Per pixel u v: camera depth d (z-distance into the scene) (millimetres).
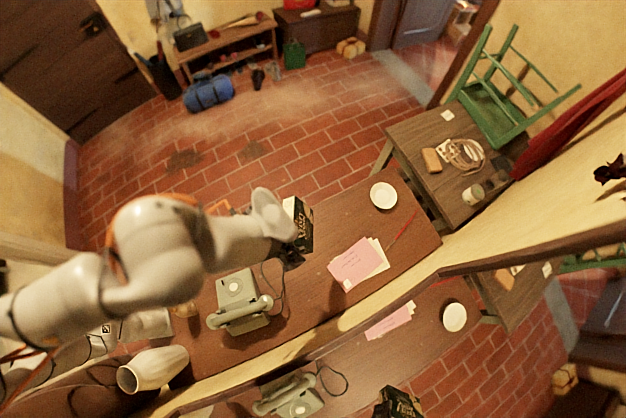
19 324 107
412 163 947
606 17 439
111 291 148
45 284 127
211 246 244
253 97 2053
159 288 156
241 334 730
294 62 2088
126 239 162
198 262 191
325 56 2245
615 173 153
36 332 113
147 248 161
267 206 322
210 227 243
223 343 719
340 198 877
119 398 436
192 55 1664
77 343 284
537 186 527
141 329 570
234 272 795
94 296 139
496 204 796
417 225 843
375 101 2034
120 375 433
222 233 249
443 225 970
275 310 756
